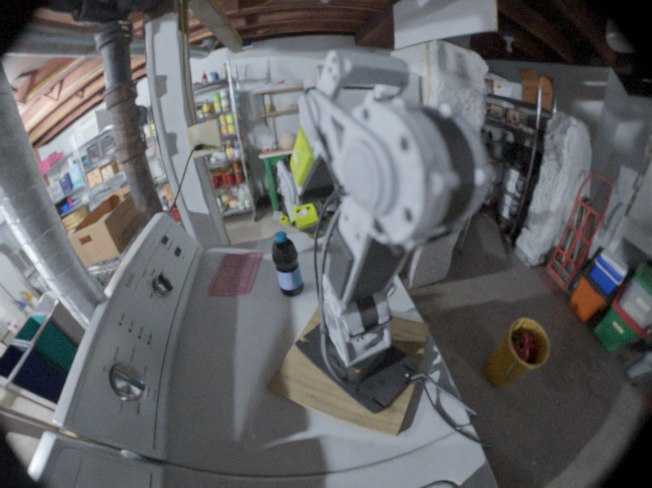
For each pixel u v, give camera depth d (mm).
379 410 297
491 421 744
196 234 919
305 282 588
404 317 473
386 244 185
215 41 1488
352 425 298
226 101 1889
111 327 288
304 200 324
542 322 1152
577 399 538
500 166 2065
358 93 1005
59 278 224
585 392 535
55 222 216
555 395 656
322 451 261
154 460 194
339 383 348
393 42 1812
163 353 377
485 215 2496
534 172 1635
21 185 125
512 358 776
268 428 297
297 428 299
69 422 104
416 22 765
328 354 364
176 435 254
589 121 783
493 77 1539
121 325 314
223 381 371
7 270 845
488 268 1763
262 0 975
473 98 893
